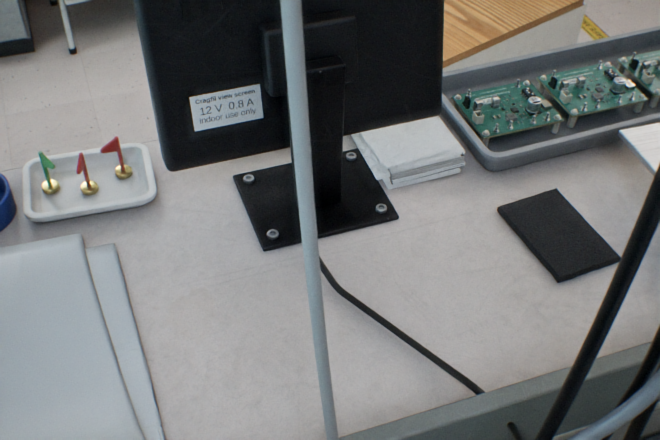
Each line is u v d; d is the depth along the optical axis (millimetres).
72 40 3210
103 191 594
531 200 590
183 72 510
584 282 543
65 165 610
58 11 3457
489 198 600
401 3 536
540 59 698
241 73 523
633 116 668
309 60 514
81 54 3231
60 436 435
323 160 555
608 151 640
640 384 353
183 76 511
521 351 502
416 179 610
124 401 461
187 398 475
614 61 724
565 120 662
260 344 503
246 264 550
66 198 588
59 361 478
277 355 497
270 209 582
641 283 543
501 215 586
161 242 563
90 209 568
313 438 458
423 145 618
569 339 509
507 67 690
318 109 523
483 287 539
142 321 514
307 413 469
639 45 731
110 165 614
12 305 500
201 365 491
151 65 502
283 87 518
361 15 531
